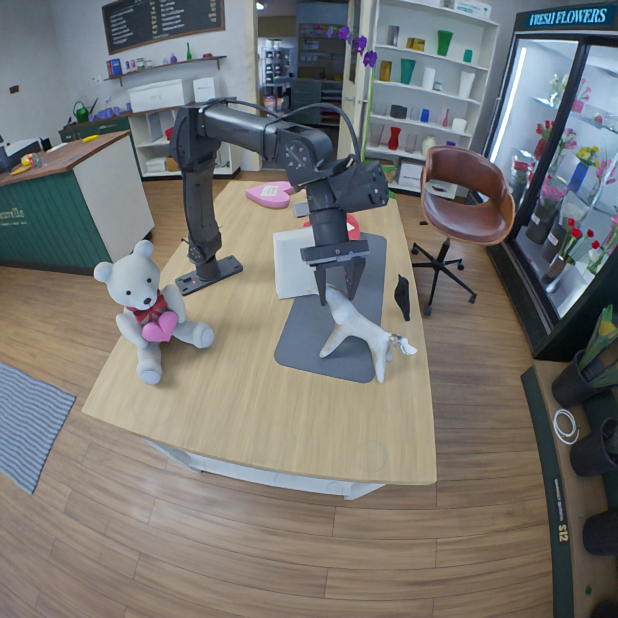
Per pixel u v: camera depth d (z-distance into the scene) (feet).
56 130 8.018
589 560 1.823
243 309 2.296
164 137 9.312
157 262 6.565
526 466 3.408
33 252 5.839
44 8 4.710
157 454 3.614
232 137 1.343
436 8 4.720
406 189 9.083
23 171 4.048
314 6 11.386
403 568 2.637
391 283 2.547
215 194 9.011
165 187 9.605
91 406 1.636
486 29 5.129
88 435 3.643
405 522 3.073
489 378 4.579
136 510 3.004
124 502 3.050
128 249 6.255
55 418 3.707
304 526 3.083
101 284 6.020
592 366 3.350
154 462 3.525
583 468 2.612
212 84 7.345
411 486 3.419
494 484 3.297
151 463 3.509
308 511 3.224
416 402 1.774
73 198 4.470
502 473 3.396
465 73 6.013
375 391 1.835
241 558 2.747
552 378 3.931
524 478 3.280
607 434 2.661
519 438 3.752
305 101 14.214
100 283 6.044
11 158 4.577
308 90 13.699
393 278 2.594
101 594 2.067
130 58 7.105
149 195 9.202
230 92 8.203
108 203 5.230
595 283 3.215
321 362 1.969
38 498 2.755
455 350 5.016
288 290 2.310
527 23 3.719
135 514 2.963
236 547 2.843
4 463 2.935
